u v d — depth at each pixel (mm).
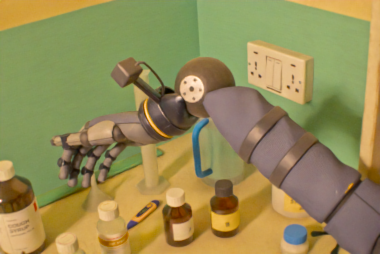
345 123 930
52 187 1089
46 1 942
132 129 668
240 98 597
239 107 593
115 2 1031
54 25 968
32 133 1018
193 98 613
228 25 1097
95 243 932
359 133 911
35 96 995
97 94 1080
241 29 1068
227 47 1124
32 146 1027
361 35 836
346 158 956
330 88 931
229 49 1121
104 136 682
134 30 1081
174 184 1082
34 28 946
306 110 999
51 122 1036
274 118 587
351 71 879
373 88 587
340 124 940
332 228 556
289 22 956
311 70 945
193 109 624
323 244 887
